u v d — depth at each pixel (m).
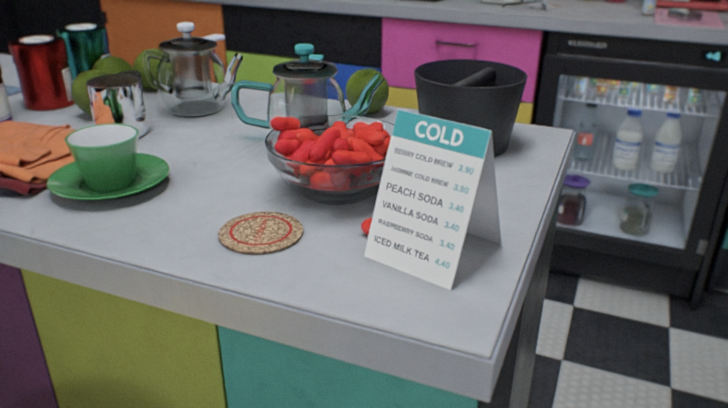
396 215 0.607
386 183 0.613
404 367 0.529
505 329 0.531
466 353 0.503
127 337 1.037
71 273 0.653
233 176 0.803
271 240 0.647
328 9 2.143
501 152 0.875
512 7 2.037
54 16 2.653
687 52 1.836
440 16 2.006
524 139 0.936
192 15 2.388
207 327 0.949
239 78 2.423
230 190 0.765
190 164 0.837
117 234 0.664
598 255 2.201
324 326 0.545
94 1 2.540
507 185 0.787
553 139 0.937
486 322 0.534
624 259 2.167
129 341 1.039
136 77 0.914
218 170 0.820
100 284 0.642
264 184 0.782
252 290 0.573
